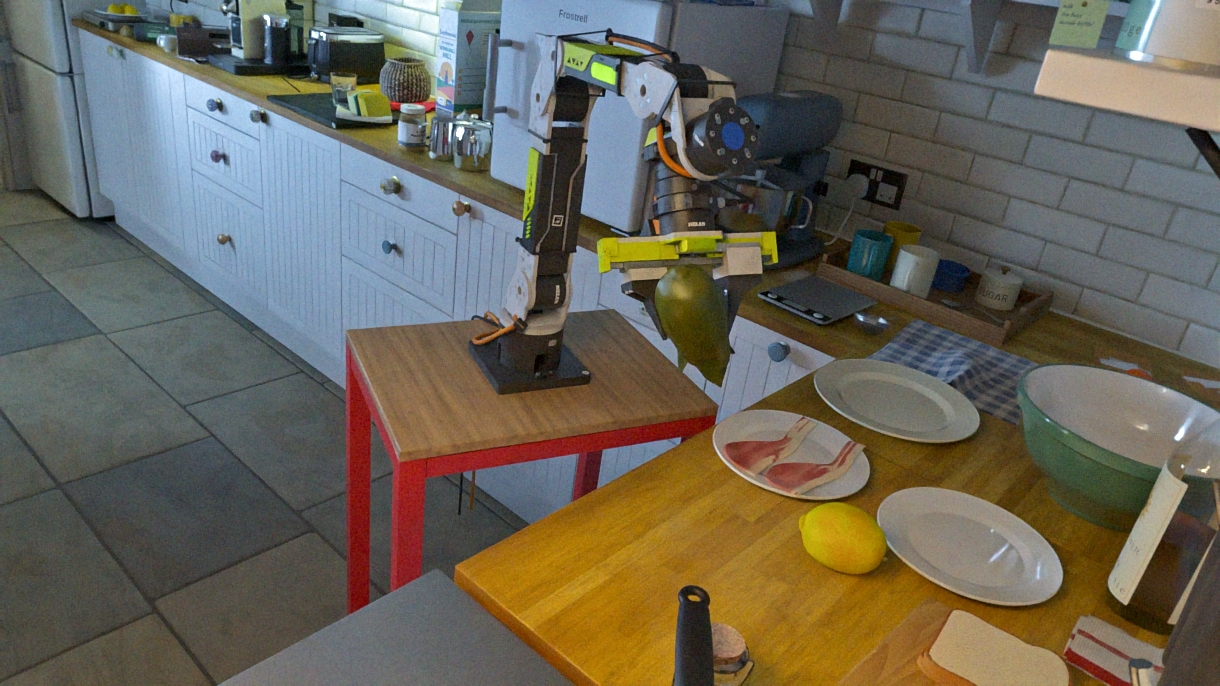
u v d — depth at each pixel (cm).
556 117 105.9
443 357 125.4
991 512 106.7
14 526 212.7
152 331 311.2
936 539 101.3
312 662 75.9
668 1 166.4
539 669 78.4
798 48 207.5
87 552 207.9
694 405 122.0
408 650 78.5
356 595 149.0
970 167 187.4
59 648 181.8
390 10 308.8
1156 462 117.7
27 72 385.9
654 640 82.1
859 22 195.6
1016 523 104.9
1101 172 170.4
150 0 370.2
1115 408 122.0
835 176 209.3
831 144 207.6
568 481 214.8
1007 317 173.1
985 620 90.8
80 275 345.4
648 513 100.1
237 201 299.5
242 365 297.6
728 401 174.1
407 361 122.9
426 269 233.5
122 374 282.4
